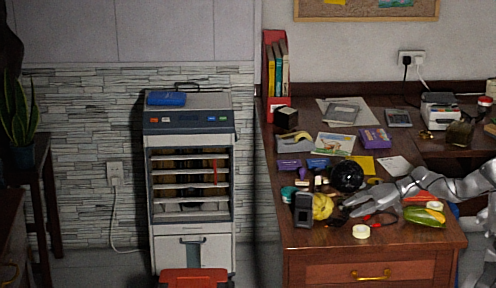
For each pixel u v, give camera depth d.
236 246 4.042
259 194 3.630
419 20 3.661
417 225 2.805
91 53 3.545
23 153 3.287
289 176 3.078
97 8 3.460
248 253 3.992
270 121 3.487
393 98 3.767
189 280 2.917
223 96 3.536
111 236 3.895
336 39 3.669
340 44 3.682
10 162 3.378
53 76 3.569
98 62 3.568
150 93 3.460
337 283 2.771
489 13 3.705
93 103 3.648
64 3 3.433
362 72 3.757
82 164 3.776
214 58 3.626
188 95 3.532
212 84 3.679
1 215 2.670
